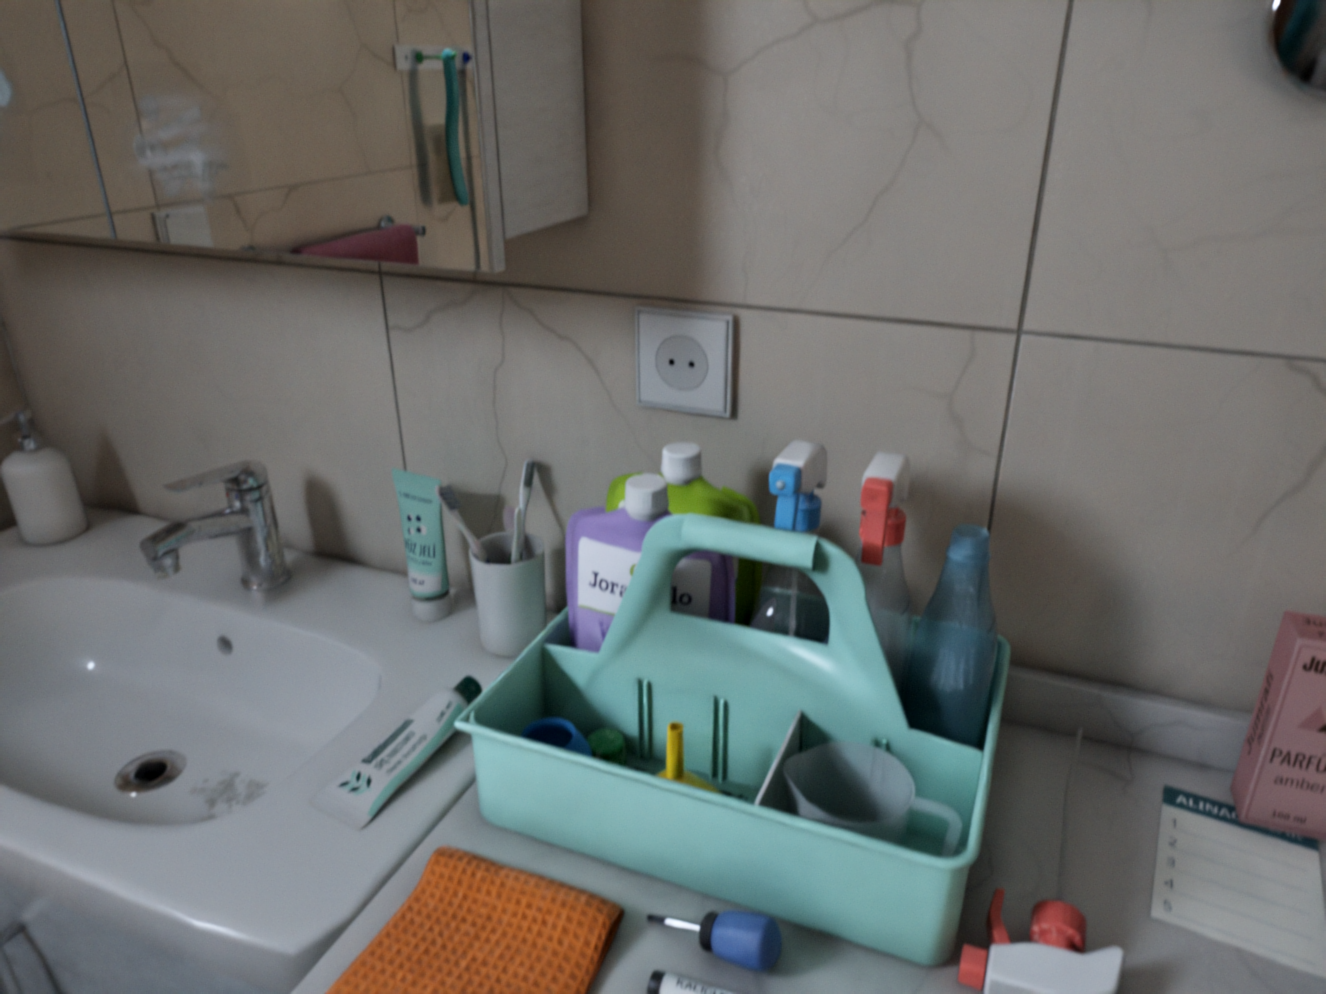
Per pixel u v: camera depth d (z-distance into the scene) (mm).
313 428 1057
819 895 620
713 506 795
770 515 874
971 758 669
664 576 712
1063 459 751
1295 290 647
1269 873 681
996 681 736
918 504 814
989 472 779
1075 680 811
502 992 585
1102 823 727
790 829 608
